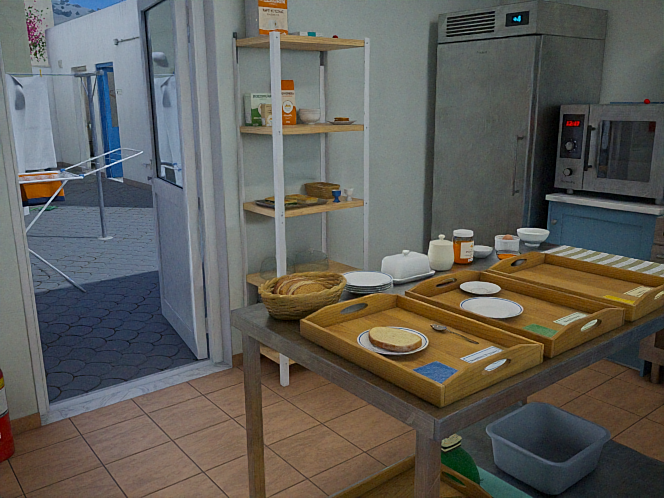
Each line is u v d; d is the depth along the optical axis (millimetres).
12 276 2616
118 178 11741
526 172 3415
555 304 1642
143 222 7484
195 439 2685
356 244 3814
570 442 2200
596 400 2997
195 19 3011
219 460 2527
